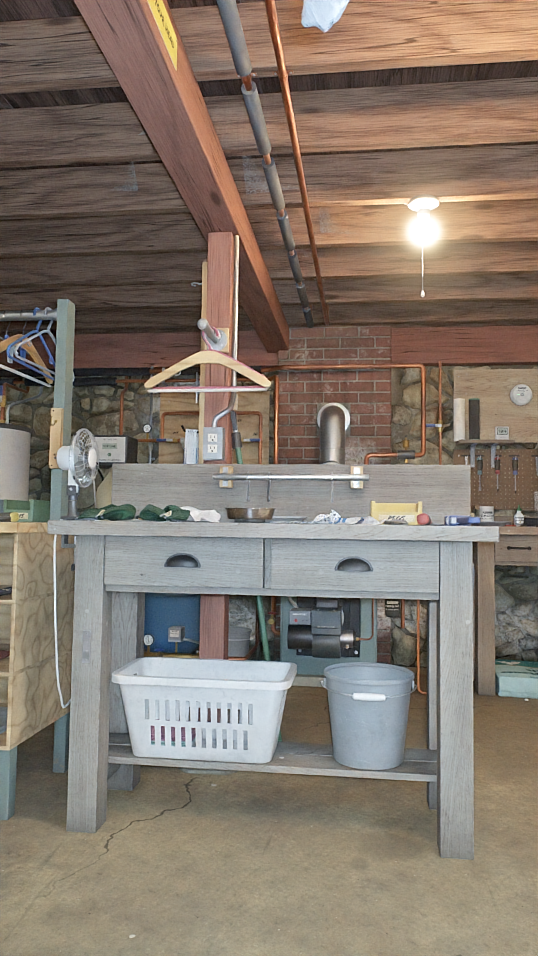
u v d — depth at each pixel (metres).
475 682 3.903
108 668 2.043
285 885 1.686
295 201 2.694
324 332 4.382
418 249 3.439
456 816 1.838
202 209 2.430
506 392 4.237
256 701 1.986
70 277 3.650
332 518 2.012
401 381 4.406
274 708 1.988
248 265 2.953
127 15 1.503
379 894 1.651
